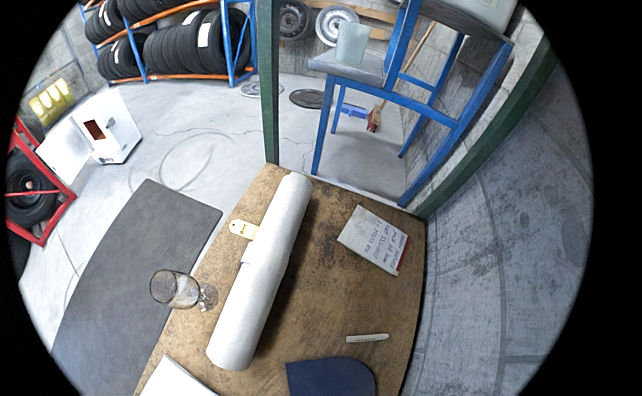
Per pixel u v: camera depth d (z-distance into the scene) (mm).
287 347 339
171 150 965
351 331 366
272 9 260
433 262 461
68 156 569
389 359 318
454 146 514
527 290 135
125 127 832
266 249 376
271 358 320
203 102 1330
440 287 380
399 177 953
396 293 422
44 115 1076
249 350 272
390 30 1099
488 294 218
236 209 543
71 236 549
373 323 376
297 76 1749
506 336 133
